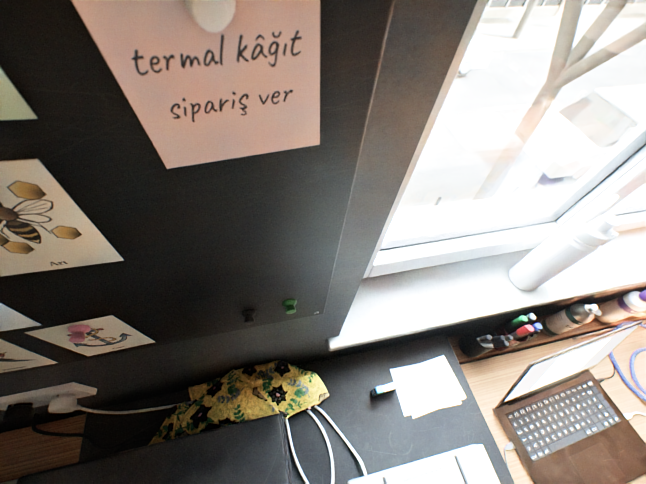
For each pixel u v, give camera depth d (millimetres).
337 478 626
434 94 210
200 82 158
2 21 123
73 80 145
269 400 663
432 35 176
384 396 719
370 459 648
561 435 730
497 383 804
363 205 299
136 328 393
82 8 124
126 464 477
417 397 720
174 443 495
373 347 877
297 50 155
